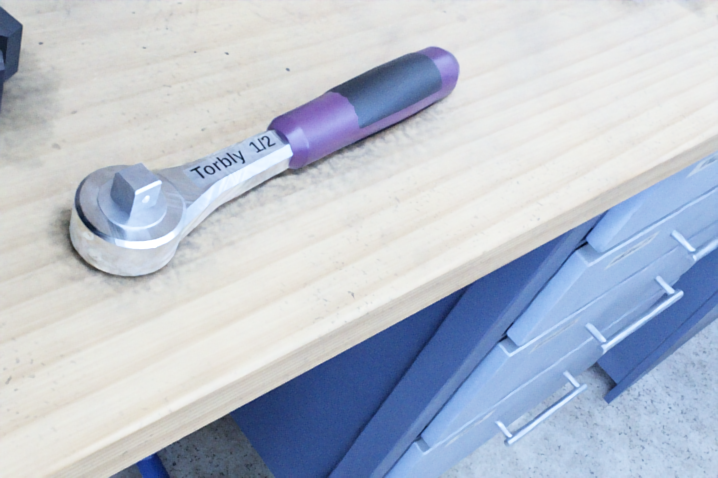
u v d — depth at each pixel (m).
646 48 0.659
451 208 0.465
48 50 0.434
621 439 1.601
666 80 0.638
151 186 0.349
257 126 0.452
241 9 0.511
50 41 0.438
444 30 0.575
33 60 0.426
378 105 0.454
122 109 0.426
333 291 0.400
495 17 0.609
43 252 0.359
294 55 0.501
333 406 1.049
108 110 0.422
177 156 0.419
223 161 0.397
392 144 0.482
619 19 0.674
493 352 0.855
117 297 0.357
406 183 0.465
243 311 0.375
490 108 0.537
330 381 1.038
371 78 0.460
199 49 0.475
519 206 0.486
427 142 0.494
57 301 0.346
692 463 1.625
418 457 0.988
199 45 0.477
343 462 0.997
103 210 0.351
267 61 0.489
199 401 0.346
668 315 1.494
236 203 0.413
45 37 0.439
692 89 0.644
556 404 1.238
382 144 0.479
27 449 0.305
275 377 0.385
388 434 0.921
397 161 0.474
